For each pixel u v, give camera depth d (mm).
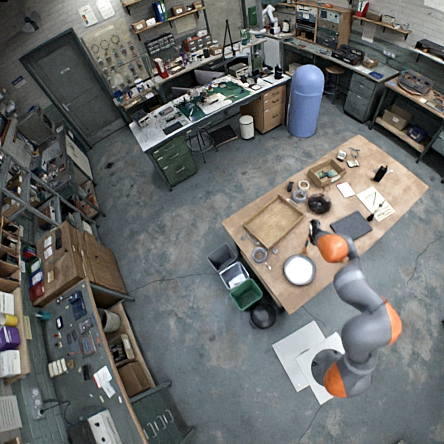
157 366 2000
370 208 1613
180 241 2667
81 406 1178
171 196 3043
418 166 2634
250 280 1958
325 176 1835
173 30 3254
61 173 2472
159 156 2539
